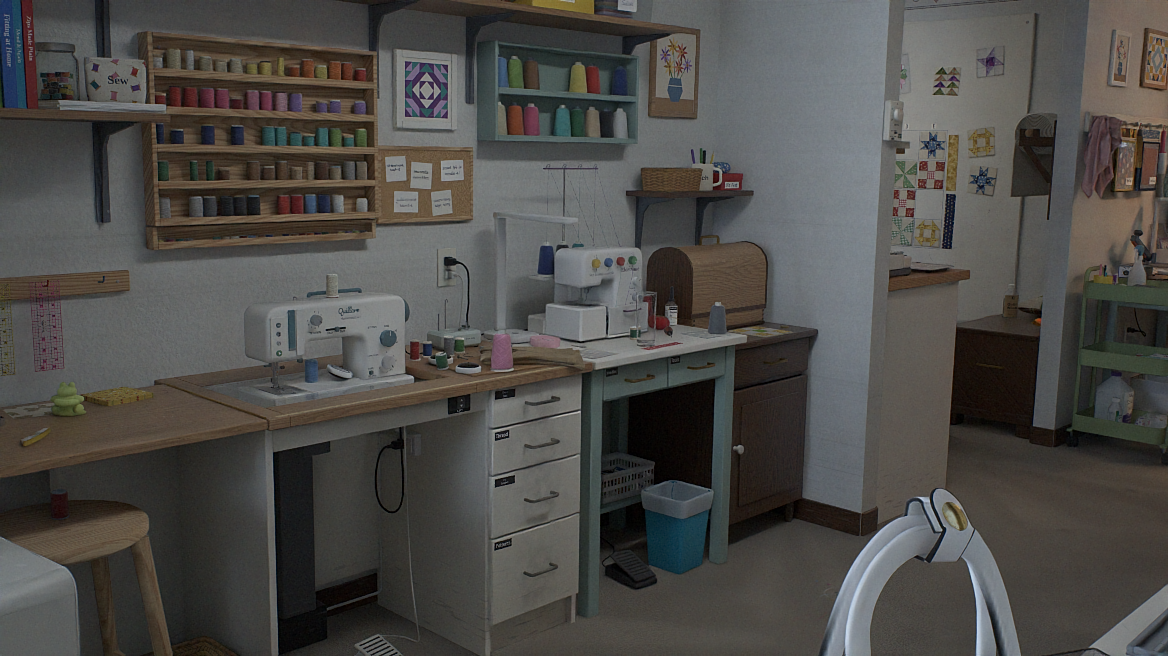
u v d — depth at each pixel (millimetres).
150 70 2578
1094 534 3972
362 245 3119
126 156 2618
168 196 2697
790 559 3680
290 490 2879
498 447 2848
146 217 2660
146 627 2616
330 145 2976
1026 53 6234
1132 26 5262
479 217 3412
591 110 3624
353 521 3149
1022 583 3503
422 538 3075
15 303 2480
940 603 3336
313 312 2621
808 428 4028
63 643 1550
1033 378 5259
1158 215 5640
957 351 5516
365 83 2998
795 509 4088
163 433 2216
